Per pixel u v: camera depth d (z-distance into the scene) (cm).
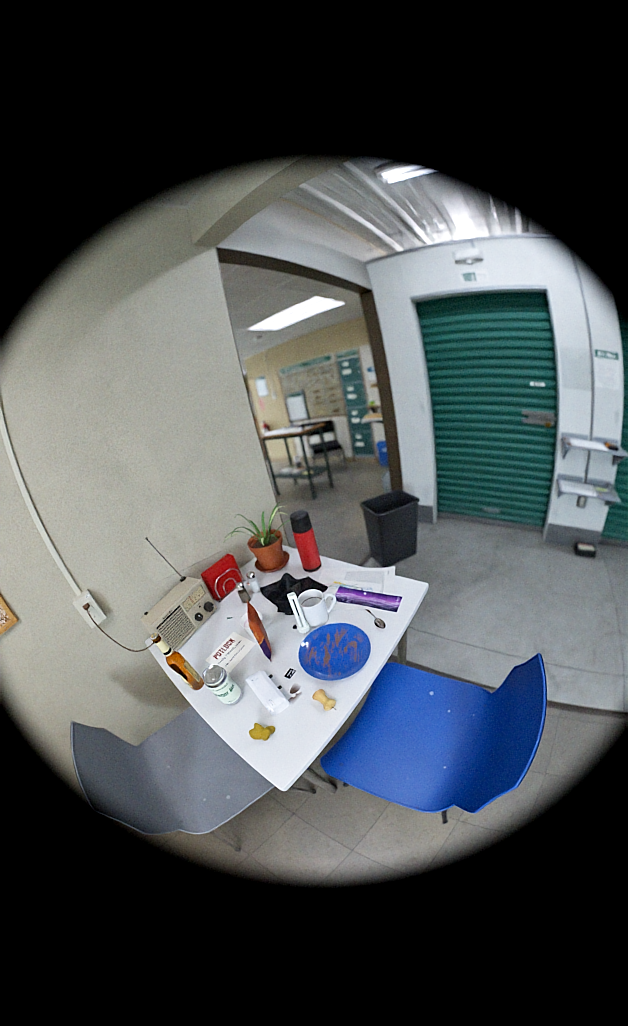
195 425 92.9
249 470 116.9
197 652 77.3
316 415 481.1
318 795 78.2
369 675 62.0
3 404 36.9
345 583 96.1
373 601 85.4
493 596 158.2
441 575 190.2
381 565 214.5
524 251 88.7
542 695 38.0
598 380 106.4
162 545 89.8
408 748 61.9
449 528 241.5
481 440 202.0
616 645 87.3
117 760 48.9
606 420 114.8
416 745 62.1
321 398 455.9
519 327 134.5
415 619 160.8
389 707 76.1
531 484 188.2
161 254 59.0
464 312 153.8
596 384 108.9
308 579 96.1
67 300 41.5
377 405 382.1
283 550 120.5
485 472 212.5
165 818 38.6
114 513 74.0
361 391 405.6
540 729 31.7
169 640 75.6
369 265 159.3
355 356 378.7
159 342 73.1
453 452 221.9
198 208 53.5
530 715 38.9
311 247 114.3
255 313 241.1
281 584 96.5
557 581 148.2
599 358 98.1
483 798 31.1
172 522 92.0
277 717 55.1
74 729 42.6
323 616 79.3
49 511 55.8
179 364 81.7
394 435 234.2
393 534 200.0
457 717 66.0
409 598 83.1
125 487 76.0
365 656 65.9
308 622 79.8
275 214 87.6
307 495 383.2
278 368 474.4
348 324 354.2
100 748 46.6
